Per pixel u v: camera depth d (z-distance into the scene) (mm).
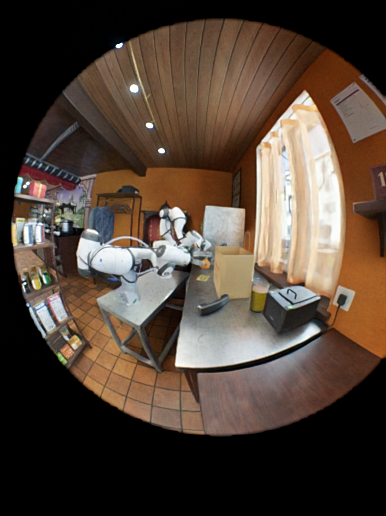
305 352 188
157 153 1501
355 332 137
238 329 356
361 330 117
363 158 188
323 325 280
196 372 196
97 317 727
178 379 416
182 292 1674
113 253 357
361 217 240
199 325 368
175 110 758
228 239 1307
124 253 405
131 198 1918
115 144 903
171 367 530
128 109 579
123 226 1897
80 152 831
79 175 1489
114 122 664
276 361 188
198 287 689
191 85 497
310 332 271
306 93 335
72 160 880
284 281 682
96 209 1439
